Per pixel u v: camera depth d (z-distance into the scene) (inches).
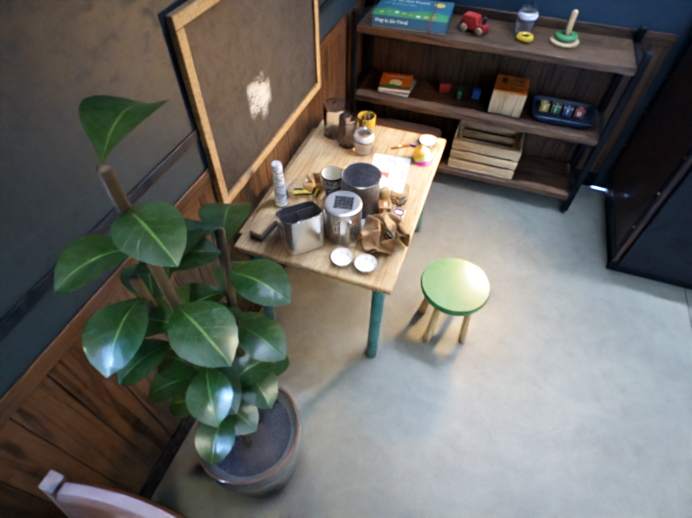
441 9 76.01
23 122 27.58
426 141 71.61
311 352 69.43
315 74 69.32
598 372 67.40
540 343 70.62
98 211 35.32
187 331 25.20
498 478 57.62
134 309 26.87
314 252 55.95
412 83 88.02
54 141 29.97
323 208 60.89
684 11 68.54
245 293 29.29
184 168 44.53
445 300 61.70
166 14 36.45
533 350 69.80
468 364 68.19
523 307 75.12
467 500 55.94
